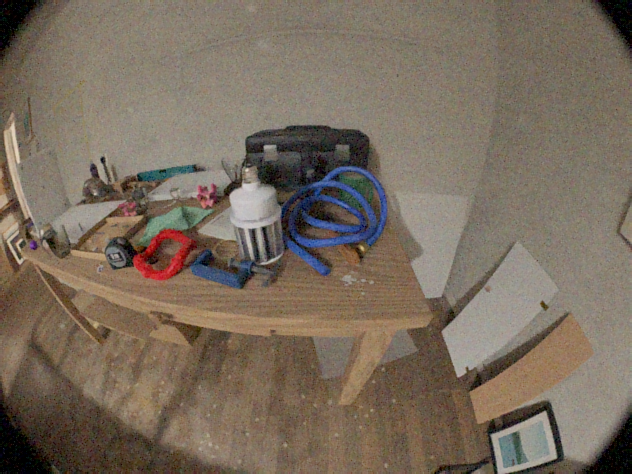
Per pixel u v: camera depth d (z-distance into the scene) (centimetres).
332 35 61.2
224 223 49.9
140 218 50.4
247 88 73.7
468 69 62.2
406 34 58.1
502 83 59.1
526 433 26.8
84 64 48.2
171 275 32.9
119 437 35.2
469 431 49.1
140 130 79.7
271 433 59.0
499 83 61.0
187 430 52.7
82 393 43.0
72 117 65.7
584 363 19.9
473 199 97.6
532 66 37.9
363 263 38.3
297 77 71.6
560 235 42.4
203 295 30.9
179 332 82.0
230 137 85.3
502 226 75.5
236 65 67.7
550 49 24.6
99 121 72.4
